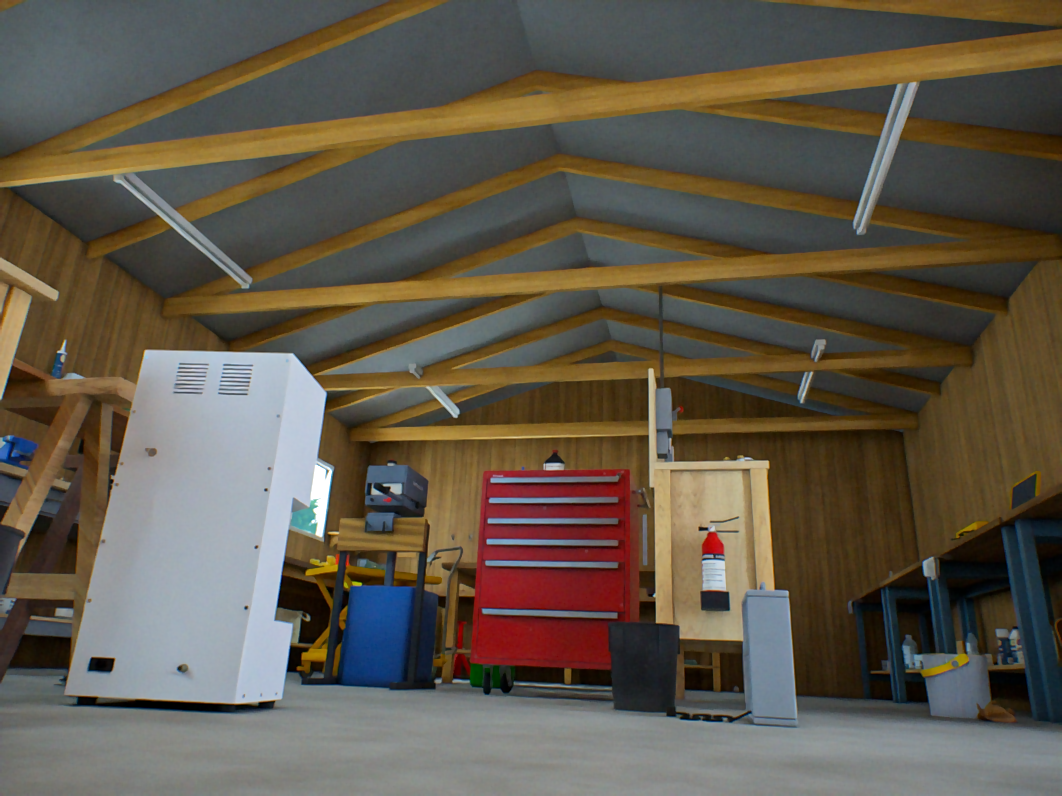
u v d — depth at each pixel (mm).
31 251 4401
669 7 3737
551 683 7084
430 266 6036
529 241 5947
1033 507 3153
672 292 6383
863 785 854
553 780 776
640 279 4699
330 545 7797
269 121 4347
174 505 1613
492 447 8529
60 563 4529
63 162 3920
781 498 7646
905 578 5363
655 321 7178
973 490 5685
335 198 5057
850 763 1089
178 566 1568
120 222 4757
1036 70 3361
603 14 3926
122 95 3955
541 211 5759
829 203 4638
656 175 4980
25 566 4295
